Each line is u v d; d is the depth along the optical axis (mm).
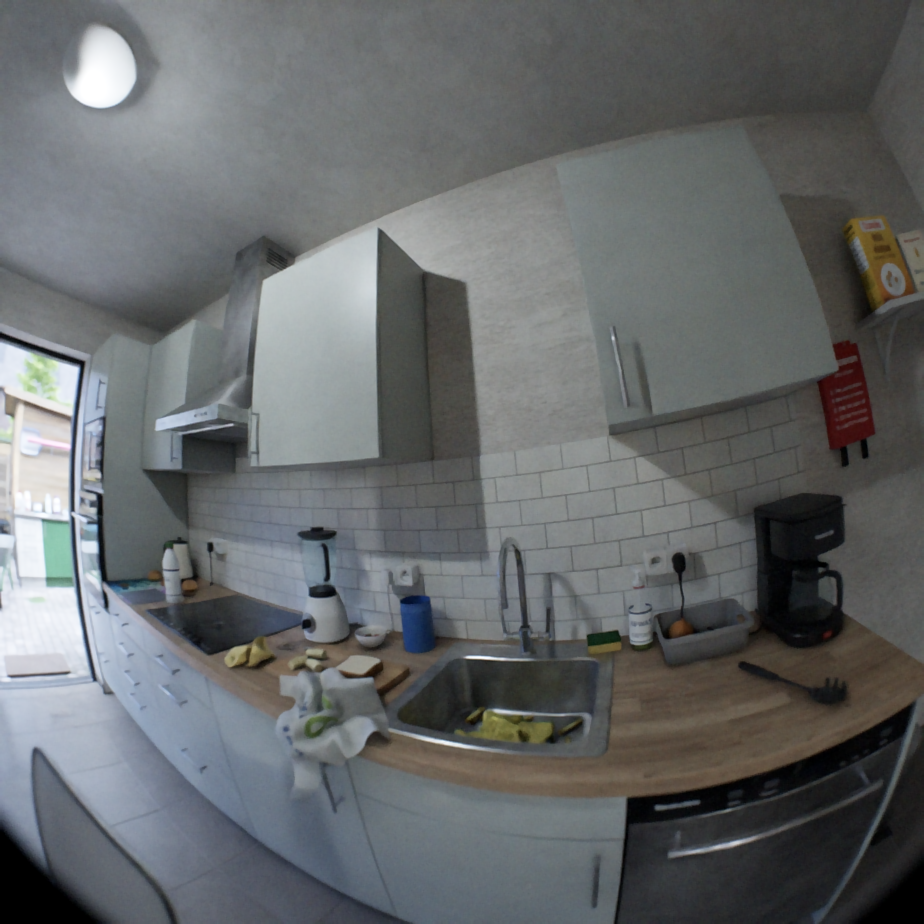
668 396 756
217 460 1550
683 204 831
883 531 662
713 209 799
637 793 344
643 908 226
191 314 2158
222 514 1623
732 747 342
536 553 1077
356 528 1317
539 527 1094
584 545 1033
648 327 805
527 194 1387
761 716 380
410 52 915
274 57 822
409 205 1592
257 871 427
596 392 1135
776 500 848
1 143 489
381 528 1281
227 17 650
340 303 1154
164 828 409
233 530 1569
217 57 751
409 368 1229
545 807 398
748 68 906
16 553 1839
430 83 1031
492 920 299
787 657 509
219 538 1601
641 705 562
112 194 1042
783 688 421
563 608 1005
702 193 817
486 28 866
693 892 208
